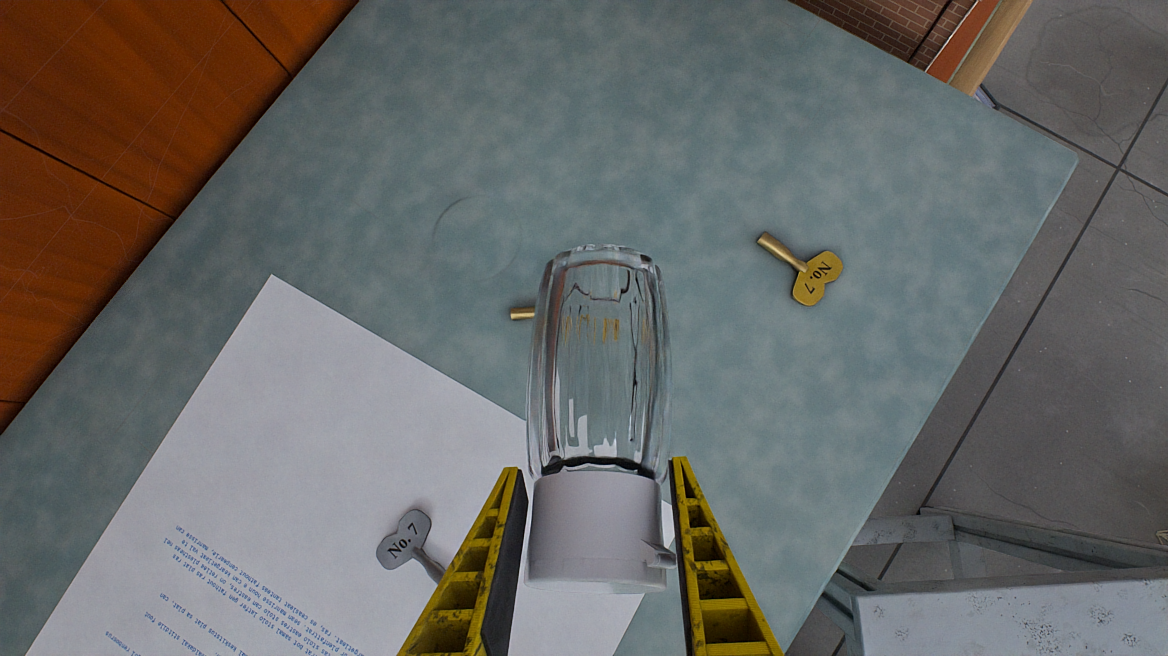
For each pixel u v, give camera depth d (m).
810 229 0.375
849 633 0.521
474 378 0.371
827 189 0.379
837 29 0.402
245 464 0.370
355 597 0.349
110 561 0.364
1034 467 1.094
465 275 0.385
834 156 0.383
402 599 0.347
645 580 0.150
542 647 0.336
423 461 0.362
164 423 0.380
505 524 0.151
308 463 0.367
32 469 0.380
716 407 0.356
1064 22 1.271
